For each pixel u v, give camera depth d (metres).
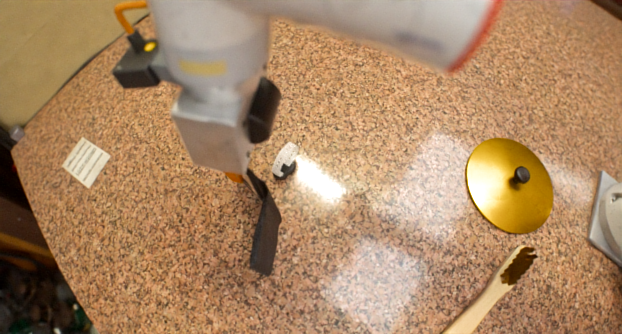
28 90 0.525
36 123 0.556
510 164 0.434
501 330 0.332
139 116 0.537
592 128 0.478
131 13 0.672
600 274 0.345
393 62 0.568
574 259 0.364
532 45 0.596
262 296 0.378
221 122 0.208
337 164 0.468
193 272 0.395
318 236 0.415
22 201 1.150
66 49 0.574
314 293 0.378
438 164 0.459
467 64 0.563
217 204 0.444
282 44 0.606
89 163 0.491
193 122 0.212
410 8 0.101
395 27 0.111
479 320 0.330
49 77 0.563
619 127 0.476
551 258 0.371
